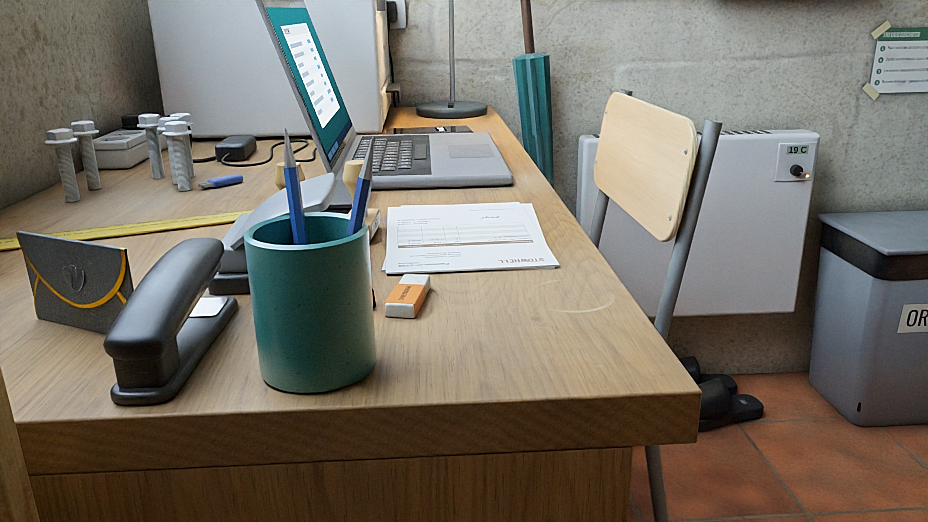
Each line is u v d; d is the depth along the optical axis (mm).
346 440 412
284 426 407
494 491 430
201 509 421
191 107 1211
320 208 554
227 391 423
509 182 887
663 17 1629
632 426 421
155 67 1331
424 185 882
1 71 844
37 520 378
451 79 1532
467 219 747
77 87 1030
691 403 418
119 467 409
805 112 1718
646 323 505
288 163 437
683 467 1557
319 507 426
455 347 474
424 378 435
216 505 421
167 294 433
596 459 427
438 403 408
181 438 405
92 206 833
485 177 884
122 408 407
